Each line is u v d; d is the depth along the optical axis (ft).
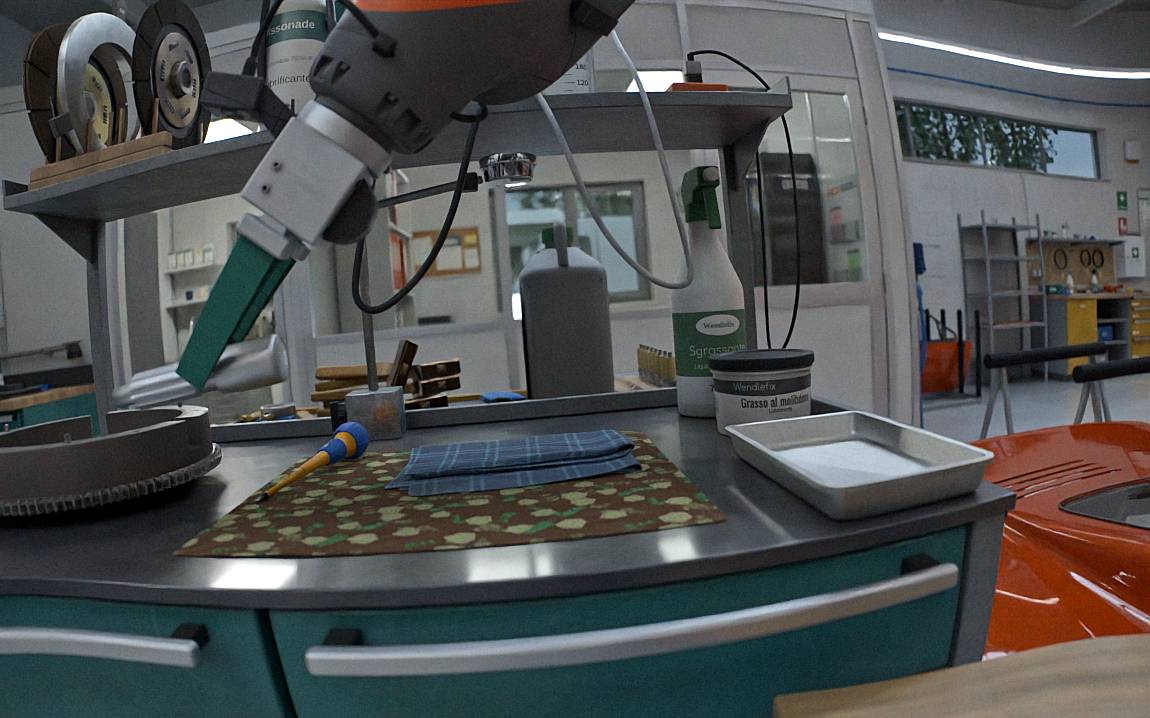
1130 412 12.437
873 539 1.113
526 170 2.061
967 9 18.366
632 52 9.269
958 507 1.129
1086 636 2.213
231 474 1.975
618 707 1.123
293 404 4.035
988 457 1.150
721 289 2.327
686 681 1.128
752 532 1.182
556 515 1.394
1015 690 0.829
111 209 2.258
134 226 9.636
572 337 3.098
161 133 1.900
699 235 2.390
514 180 2.095
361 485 1.751
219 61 8.790
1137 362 6.281
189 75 2.138
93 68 2.086
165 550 1.225
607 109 2.001
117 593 1.022
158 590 1.028
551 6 1.241
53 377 8.915
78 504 1.376
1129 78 19.079
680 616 1.114
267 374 1.278
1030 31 18.610
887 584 1.033
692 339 2.370
